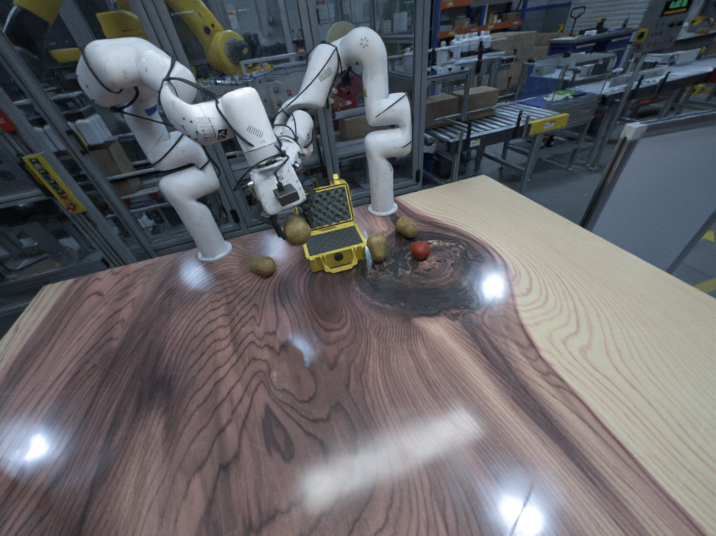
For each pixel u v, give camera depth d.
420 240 1.044
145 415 0.651
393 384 0.644
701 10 5.224
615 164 1.015
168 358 0.763
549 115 2.491
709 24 3.742
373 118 0.993
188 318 0.867
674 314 0.706
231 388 0.678
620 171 1.029
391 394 0.628
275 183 0.632
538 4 7.517
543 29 7.890
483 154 3.184
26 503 0.546
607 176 1.054
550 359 0.651
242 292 0.931
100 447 0.608
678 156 1.039
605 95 2.811
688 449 0.503
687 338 0.656
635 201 1.140
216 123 0.577
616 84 2.856
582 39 4.742
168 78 0.552
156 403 0.670
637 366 0.620
